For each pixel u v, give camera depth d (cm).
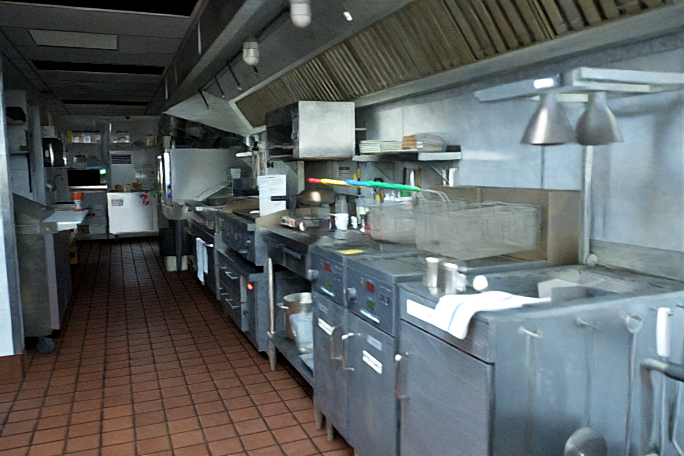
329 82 403.5
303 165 489.1
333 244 254.2
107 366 363.9
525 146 240.9
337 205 345.7
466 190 243.6
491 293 151.7
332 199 333.9
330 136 378.6
